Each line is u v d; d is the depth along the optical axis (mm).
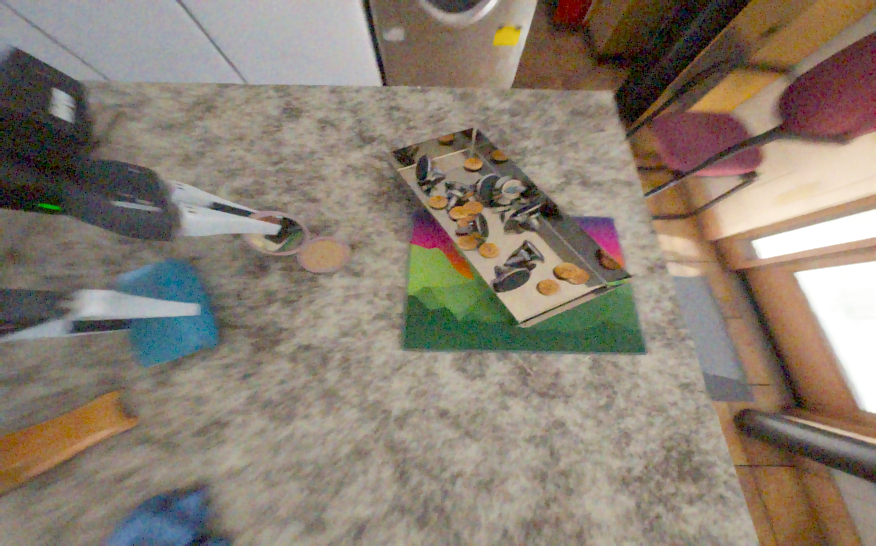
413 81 1113
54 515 222
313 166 367
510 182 300
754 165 961
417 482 234
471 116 409
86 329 228
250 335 279
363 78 1062
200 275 304
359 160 372
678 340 284
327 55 971
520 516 226
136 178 186
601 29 1758
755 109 1138
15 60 125
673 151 985
